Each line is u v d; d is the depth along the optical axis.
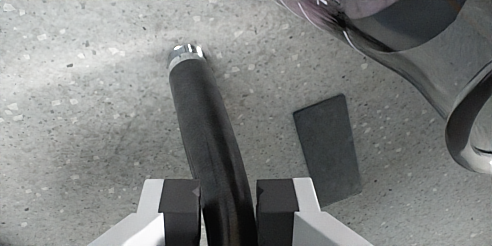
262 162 0.249
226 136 0.156
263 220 0.123
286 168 0.257
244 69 0.210
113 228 0.115
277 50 0.208
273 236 0.125
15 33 0.177
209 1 0.187
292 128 0.239
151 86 0.205
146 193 0.128
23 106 0.196
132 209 0.249
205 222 0.138
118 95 0.204
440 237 0.339
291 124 0.237
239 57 0.206
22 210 0.231
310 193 0.128
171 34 0.192
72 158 0.219
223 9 0.190
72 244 0.254
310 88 0.226
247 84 0.216
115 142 0.219
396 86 0.238
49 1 0.172
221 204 0.137
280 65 0.214
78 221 0.245
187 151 0.158
